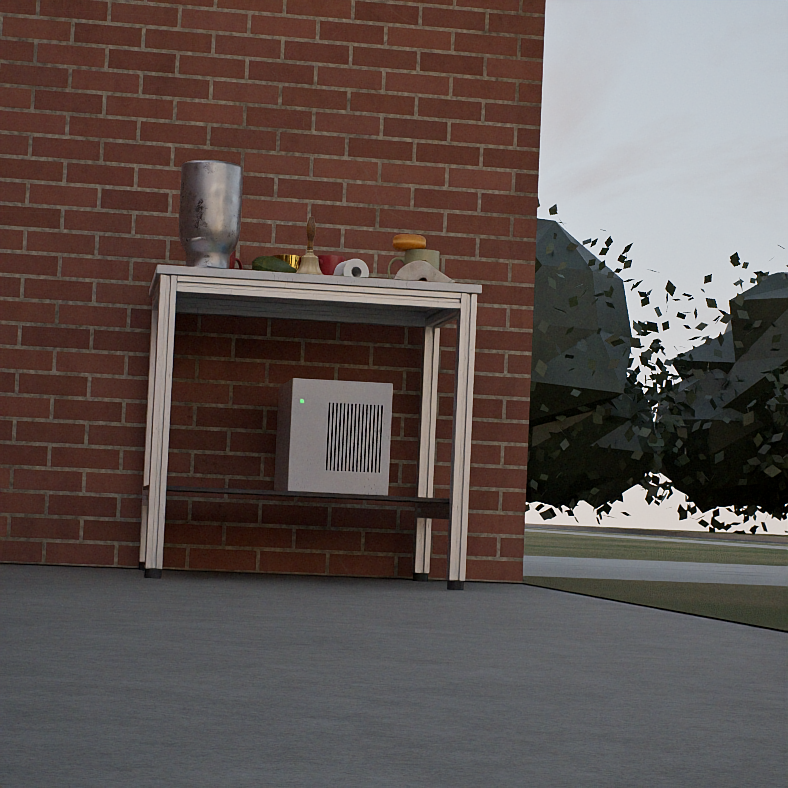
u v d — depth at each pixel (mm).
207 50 5684
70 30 5618
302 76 5728
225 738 1628
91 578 4785
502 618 3758
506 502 5768
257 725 1736
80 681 2078
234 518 5627
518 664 2596
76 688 2000
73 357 5572
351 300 5078
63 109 5603
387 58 5775
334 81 5744
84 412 5569
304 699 1991
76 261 5587
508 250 5808
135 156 5632
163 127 5650
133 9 5652
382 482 5147
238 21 5704
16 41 5590
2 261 5551
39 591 4012
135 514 5579
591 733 1792
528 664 2604
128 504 5577
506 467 5773
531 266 5818
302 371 5683
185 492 5607
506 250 5807
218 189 5138
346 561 5677
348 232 5728
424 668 2459
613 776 1496
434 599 4462
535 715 1933
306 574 5715
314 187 5717
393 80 5775
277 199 5697
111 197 5614
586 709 2018
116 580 4732
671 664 2722
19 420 5537
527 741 1705
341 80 5748
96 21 5632
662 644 3167
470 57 5819
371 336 5724
